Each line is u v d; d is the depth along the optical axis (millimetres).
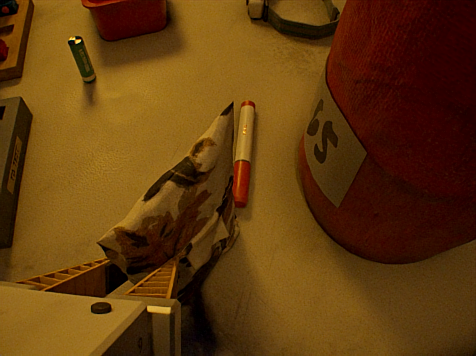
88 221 353
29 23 521
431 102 177
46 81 458
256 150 408
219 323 307
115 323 92
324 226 347
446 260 343
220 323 307
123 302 109
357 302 320
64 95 445
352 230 304
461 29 141
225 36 517
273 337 301
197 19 538
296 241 351
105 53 490
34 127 415
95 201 366
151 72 471
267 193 378
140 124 422
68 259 331
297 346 298
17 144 374
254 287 325
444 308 317
